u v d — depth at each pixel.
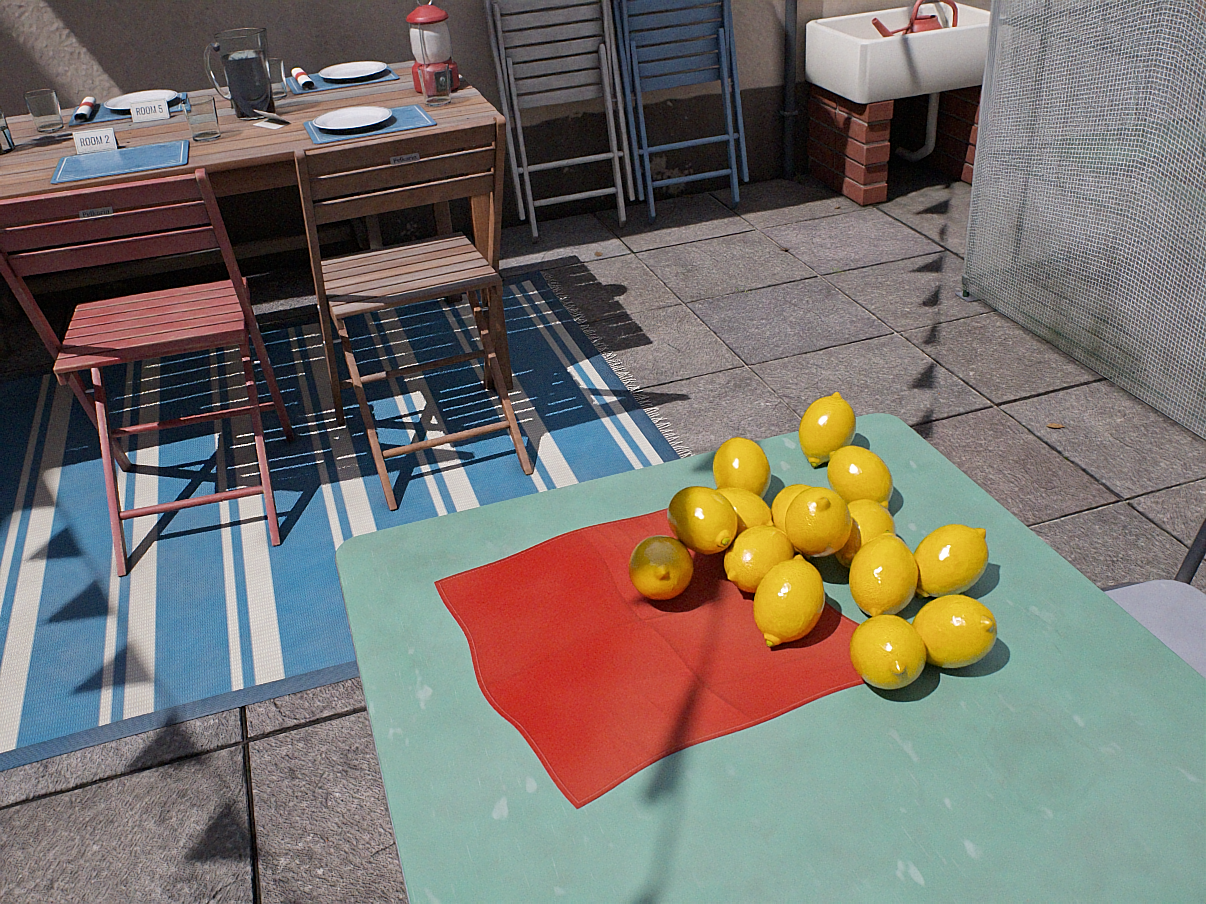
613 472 2.693
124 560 2.477
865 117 3.957
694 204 4.276
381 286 2.609
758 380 3.045
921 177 4.347
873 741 0.949
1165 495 2.468
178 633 2.288
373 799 1.884
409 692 1.038
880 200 4.124
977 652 0.976
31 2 3.397
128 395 3.218
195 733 2.046
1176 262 3.518
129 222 2.182
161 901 1.739
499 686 1.035
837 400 1.301
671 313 3.451
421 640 1.100
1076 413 2.788
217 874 1.775
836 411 1.290
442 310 3.574
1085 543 2.343
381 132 2.632
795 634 1.034
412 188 2.388
